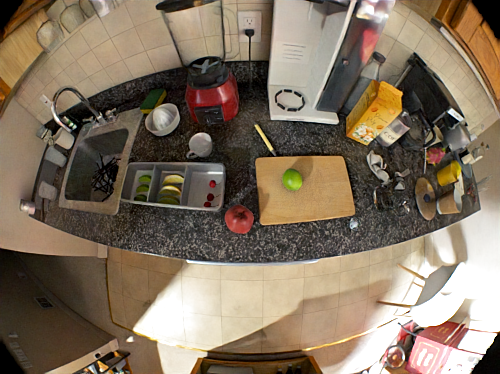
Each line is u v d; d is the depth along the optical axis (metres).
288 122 0.508
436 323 0.414
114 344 0.837
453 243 0.723
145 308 1.074
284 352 0.946
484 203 0.376
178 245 0.401
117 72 0.429
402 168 0.456
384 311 0.981
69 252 0.764
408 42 0.241
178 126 0.514
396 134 0.403
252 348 0.975
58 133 0.458
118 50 0.340
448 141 0.444
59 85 0.341
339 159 0.449
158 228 0.415
